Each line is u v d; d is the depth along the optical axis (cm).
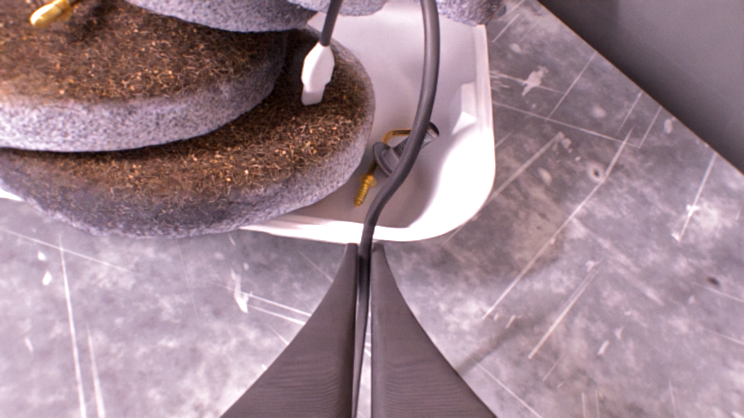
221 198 17.8
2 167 17.5
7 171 17.6
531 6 35.3
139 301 21.5
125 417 19.2
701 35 31.6
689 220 27.5
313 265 23.4
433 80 12.8
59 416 19.0
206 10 17.4
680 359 23.4
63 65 17.1
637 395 22.2
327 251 23.8
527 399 21.5
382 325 12.9
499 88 30.8
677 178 29.0
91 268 22.0
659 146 30.1
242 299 22.1
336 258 23.7
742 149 32.4
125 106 16.5
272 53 21.2
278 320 21.9
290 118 21.0
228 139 19.3
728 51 30.8
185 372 20.3
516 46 33.0
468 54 26.7
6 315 20.5
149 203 17.1
